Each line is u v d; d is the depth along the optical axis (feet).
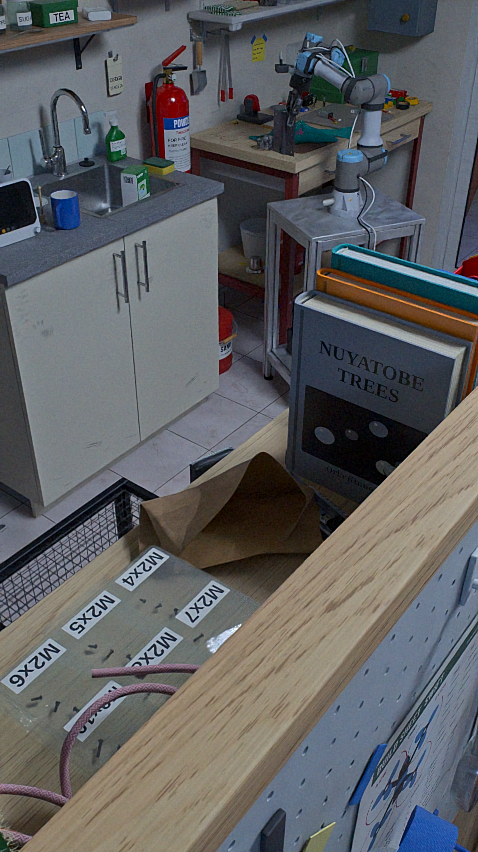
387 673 1.326
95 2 8.697
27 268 6.974
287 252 10.492
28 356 7.477
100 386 8.453
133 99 9.648
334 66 9.096
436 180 12.652
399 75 12.227
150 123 9.758
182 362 9.473
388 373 1.968
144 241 7.970
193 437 9.929
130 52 9.343
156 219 8.065
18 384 7.597
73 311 7.728
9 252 7.210
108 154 9.211
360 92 8.604
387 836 1.906
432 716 1.790
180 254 8.703
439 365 1.865
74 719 1.571
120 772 0.930
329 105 11.641
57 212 7.408
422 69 11.967
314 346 2.075
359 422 2.101
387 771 1.608
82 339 7.971
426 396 1.929
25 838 1.261
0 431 8.251
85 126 8.267
